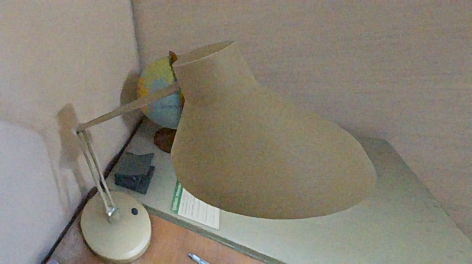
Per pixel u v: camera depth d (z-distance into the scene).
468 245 0.323
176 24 0.738
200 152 0.175
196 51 0.183
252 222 0.432
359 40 0.503
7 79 0.382
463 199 0.509
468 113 0.454
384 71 0.499
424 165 0.524
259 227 0.420
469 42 0.418
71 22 0.521
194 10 0.686
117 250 0.419
